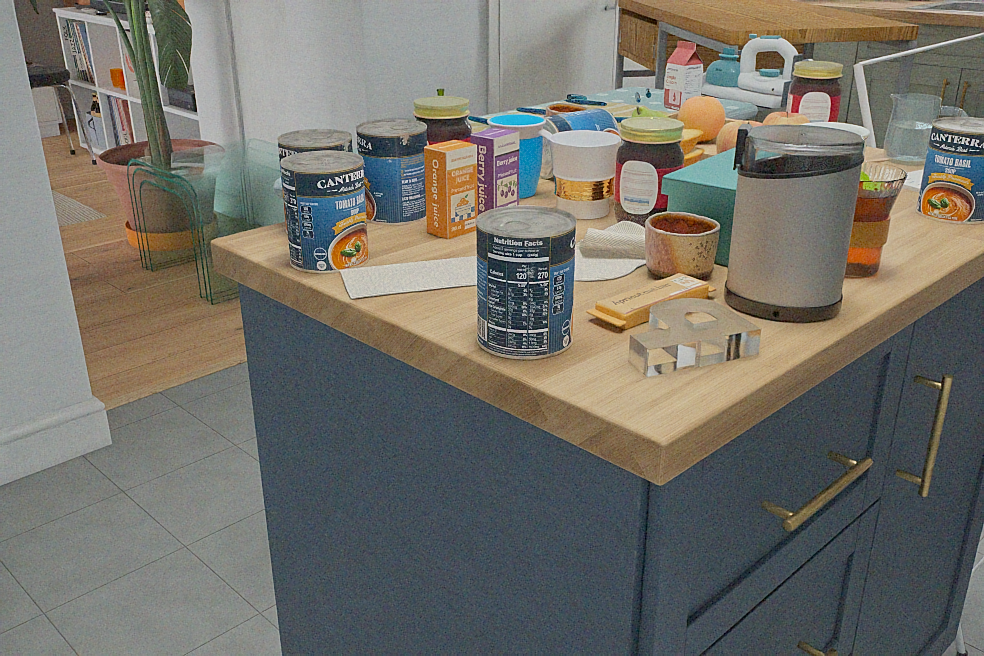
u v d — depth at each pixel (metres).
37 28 5.993
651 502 0.782
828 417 0.977
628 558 0.805
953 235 1.130
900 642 1.426
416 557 1.054
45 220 2.203
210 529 2.126
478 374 0.831
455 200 1.114
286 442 1.202
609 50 3.433
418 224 1.179
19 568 2.006
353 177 0.999
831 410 0.978
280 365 1.154
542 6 3.131
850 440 1.040
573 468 0.822
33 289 2.229
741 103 2.057
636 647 0.848
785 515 0.887
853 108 3.770
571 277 0.821
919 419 1.187
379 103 2.776
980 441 1.418
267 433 1.233
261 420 1.235
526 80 3.178
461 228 1.135
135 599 1.913
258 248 1.098
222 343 3.033
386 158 1.143
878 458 1.100
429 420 0.959
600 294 0.964
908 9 3.528
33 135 2.131
